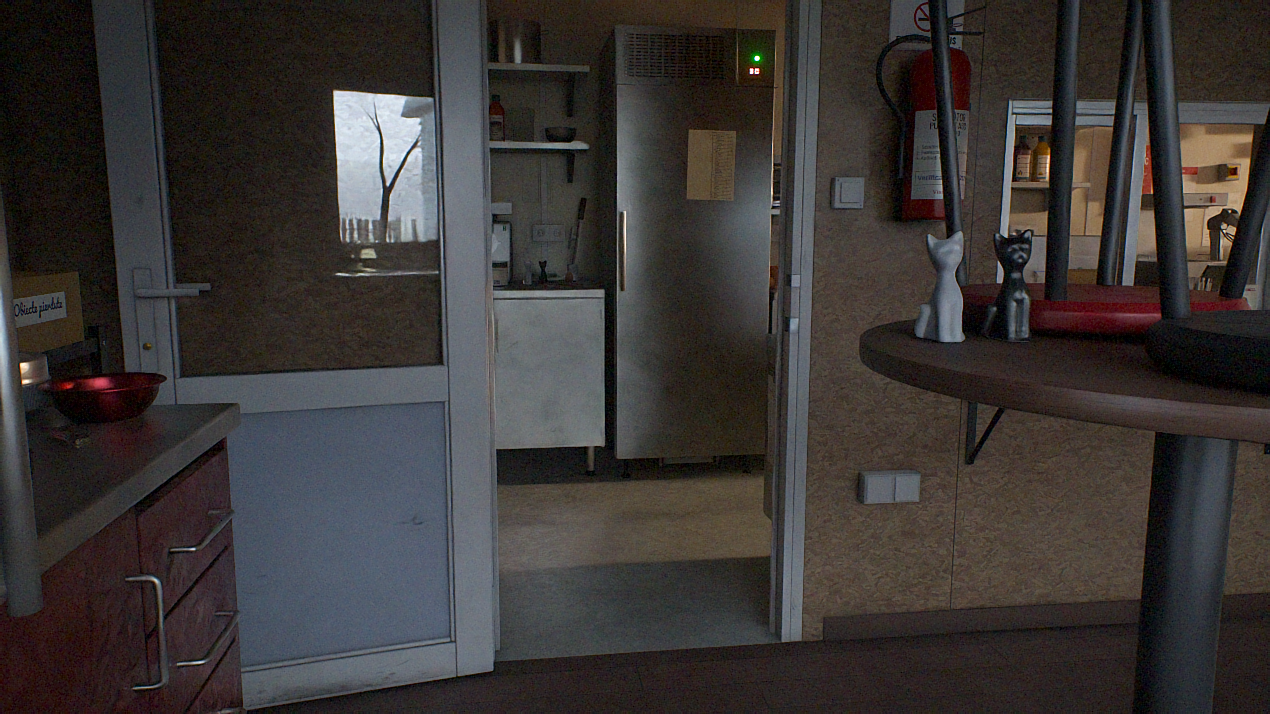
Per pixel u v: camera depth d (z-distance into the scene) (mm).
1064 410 667
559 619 2637
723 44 3846
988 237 2406
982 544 2539
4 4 1999
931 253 912
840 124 2303
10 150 2039
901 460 2466
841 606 2506
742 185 3888
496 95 4284
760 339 4002
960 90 2170
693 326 3950
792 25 2303
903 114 2320
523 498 3790
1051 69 2362
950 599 2551
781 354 2436
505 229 4165
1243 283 967
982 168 2375
